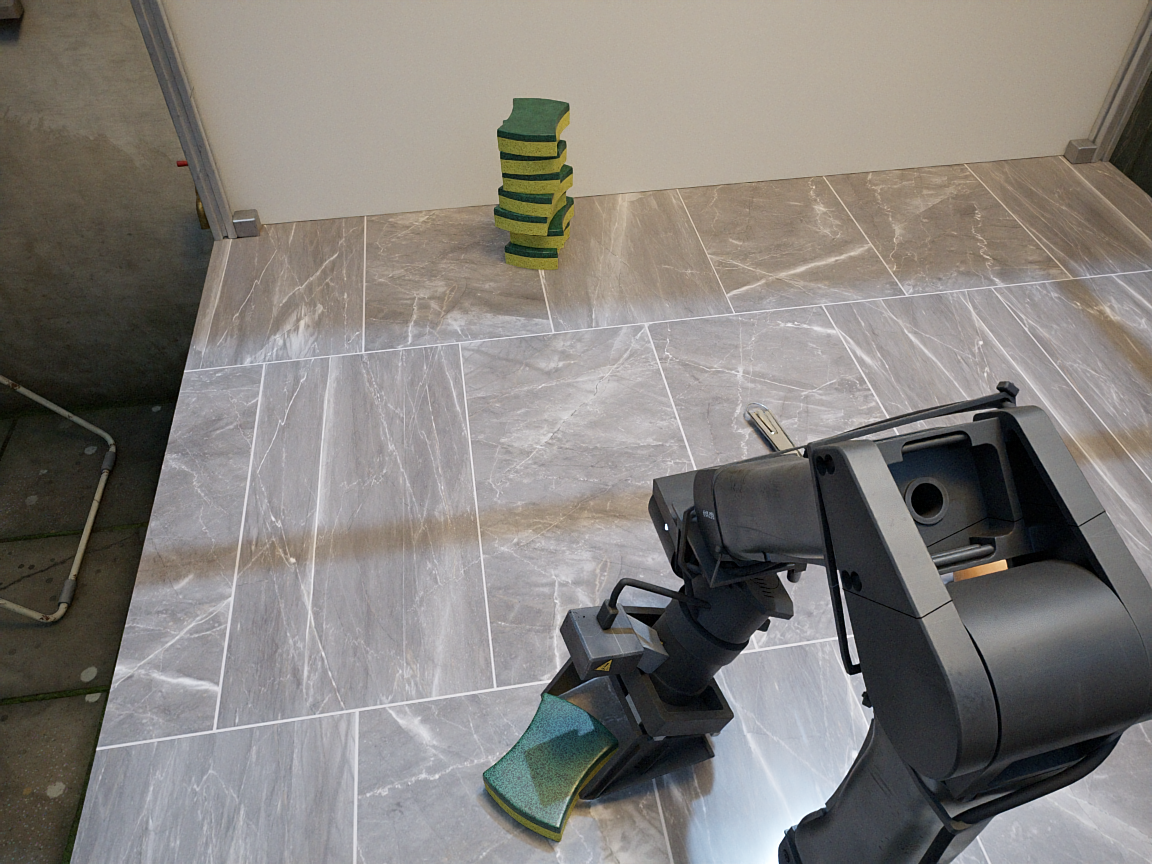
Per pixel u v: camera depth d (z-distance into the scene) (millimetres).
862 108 1222
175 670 726
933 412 351
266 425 927
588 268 1127
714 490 509
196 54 1029
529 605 770
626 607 660
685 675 609
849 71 1179
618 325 1045
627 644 570
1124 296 1085
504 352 1011
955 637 284
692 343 1022
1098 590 298
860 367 992
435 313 1062
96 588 1802
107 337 2057
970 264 1133
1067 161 1321
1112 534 307
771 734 687
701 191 1261
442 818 642
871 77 1191
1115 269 1125
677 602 608
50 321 2003
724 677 721
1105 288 1096
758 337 1029
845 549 329
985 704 277
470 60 1086
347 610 767
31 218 1820
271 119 1099
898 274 1118
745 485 470
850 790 407
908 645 297
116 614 1758
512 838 632
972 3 1139
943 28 1157
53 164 1746
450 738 685
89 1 1547
